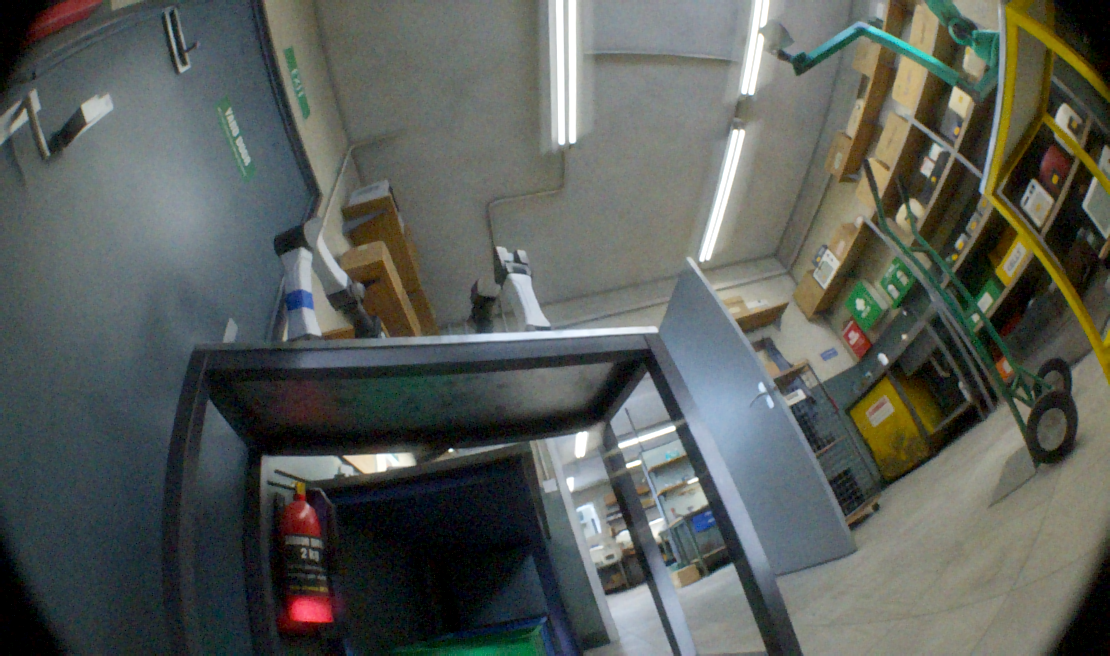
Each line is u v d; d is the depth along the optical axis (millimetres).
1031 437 361
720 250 3702
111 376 321
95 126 240
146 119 396
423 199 2454
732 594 1893
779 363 2938
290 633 474
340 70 1628
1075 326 391
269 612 417
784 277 3799
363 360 533
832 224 3031
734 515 502
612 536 8311
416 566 1421
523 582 1701
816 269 3122
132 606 171
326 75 1566
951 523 630
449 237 2752
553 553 2221
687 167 2830
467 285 3153
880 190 2021
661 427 7147
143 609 191
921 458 1856
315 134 1435
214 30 570
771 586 421
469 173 2416
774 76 2297
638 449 7351
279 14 921
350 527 1065
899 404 2111
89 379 263
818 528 1456
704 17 1882
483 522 1297
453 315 3365
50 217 169
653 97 2307
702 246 3508
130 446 330
